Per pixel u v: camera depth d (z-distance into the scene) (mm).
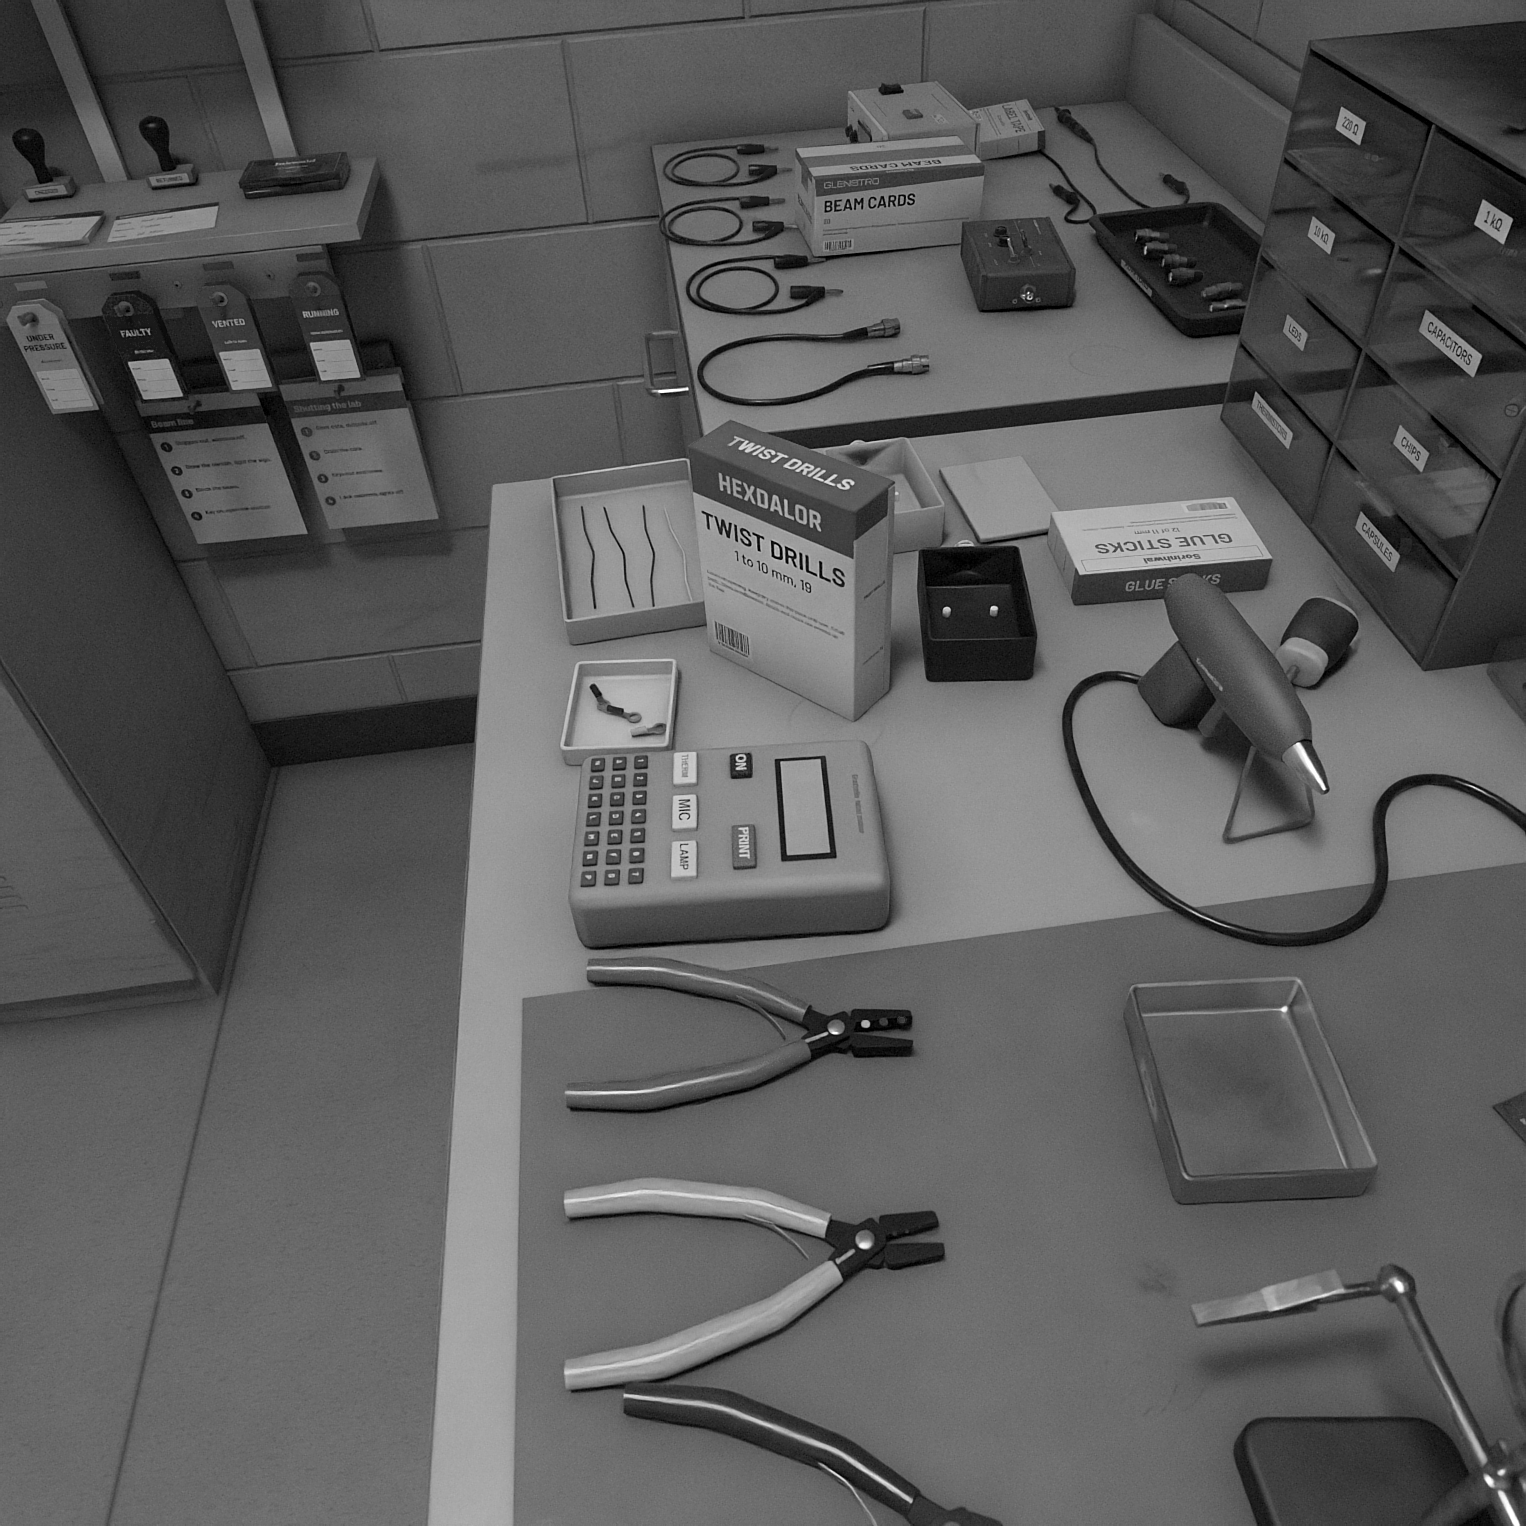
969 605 751
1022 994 547
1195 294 1045
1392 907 571
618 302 1533
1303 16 1084
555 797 653
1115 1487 406
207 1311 1360
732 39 1343
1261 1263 456
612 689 712
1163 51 1314
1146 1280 454
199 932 1634
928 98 1264
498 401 1604
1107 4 1366
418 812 1903
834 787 593
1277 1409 420
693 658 731
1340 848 601
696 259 1159
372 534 1719
